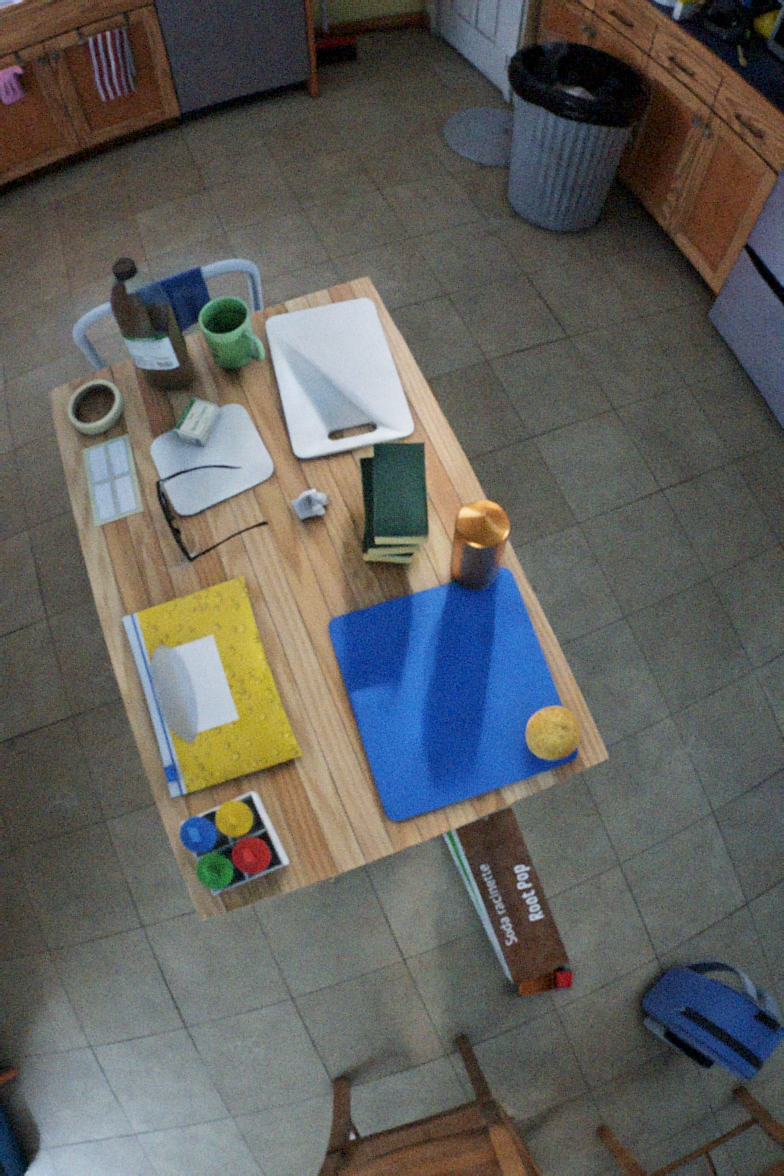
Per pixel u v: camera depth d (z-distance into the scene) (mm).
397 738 952
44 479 2109
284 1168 1429
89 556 1051
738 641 1905
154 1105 1492
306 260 2377
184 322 1386
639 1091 1479
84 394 1135
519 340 2247
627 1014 1569
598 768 1801
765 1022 1157
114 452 1107
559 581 1974
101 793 1796
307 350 1155
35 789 1797
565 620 1937
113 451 1108
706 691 1860
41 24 1884
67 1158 1414
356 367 1142
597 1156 1412
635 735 1827
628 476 2080
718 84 1624
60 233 2486
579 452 2108
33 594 1984
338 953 1657
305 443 1096
